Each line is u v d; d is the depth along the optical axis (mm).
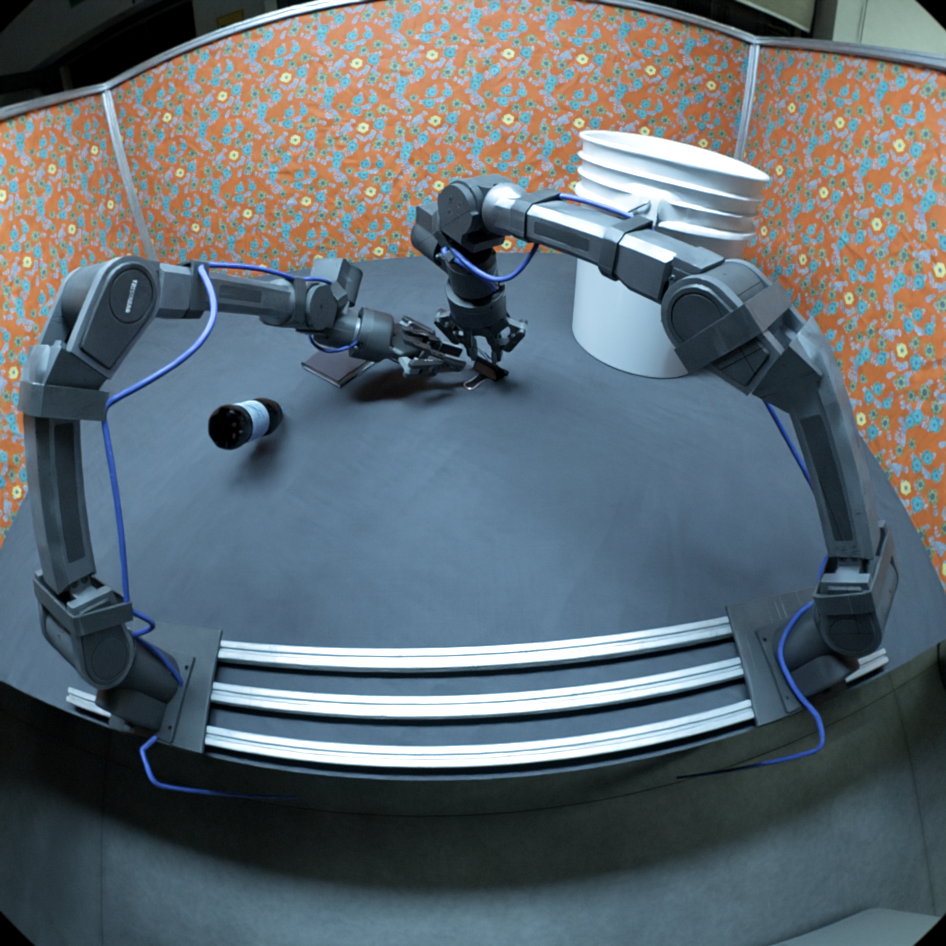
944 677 929
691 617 427
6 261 428
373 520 522
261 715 365
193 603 443
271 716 365
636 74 672
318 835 883
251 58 586
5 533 487
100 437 643
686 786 946
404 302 876
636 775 990
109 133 601
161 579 461
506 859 855
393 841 889
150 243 891
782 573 452
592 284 643
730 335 242
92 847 675
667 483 550
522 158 857
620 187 486
